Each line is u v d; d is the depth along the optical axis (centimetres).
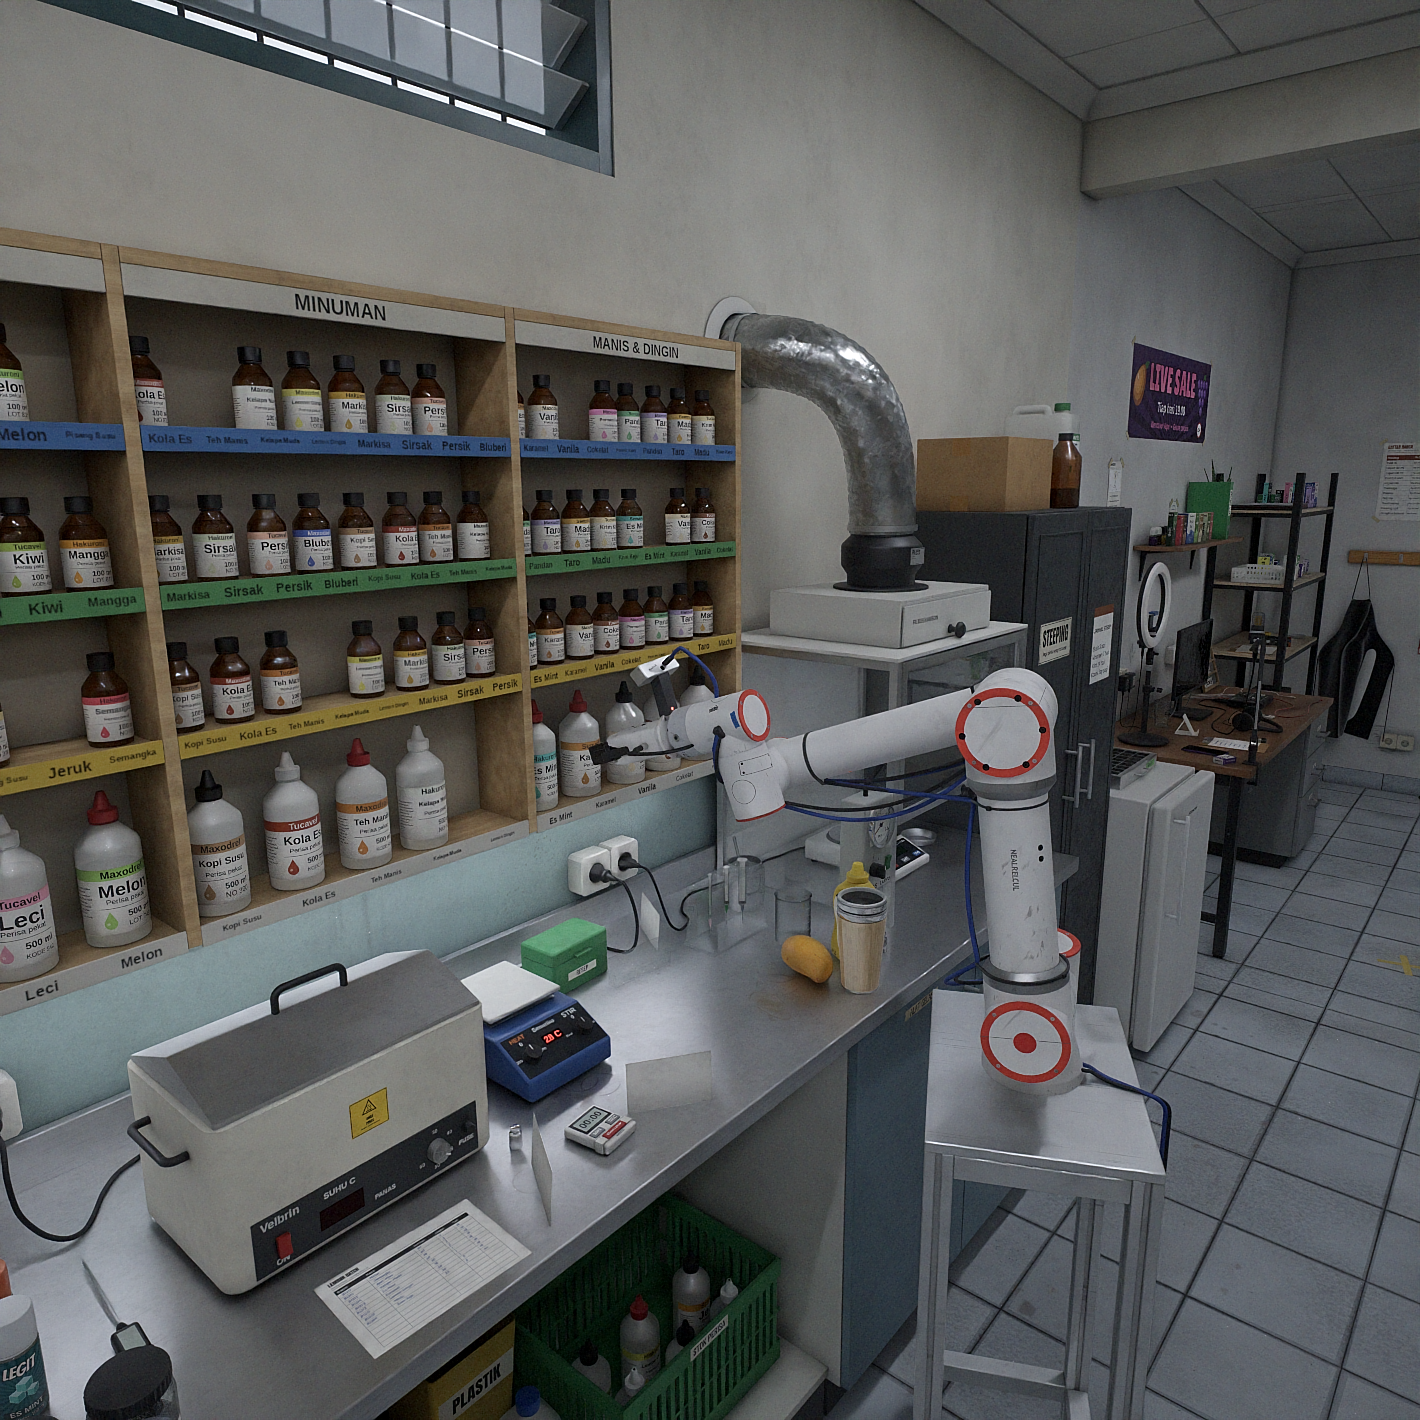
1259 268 523.2
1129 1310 137.9
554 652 175.3
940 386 286.2
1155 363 420.5
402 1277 115.1
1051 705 133.8
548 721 188.5
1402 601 568.7
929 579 257.8
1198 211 437.5
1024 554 240.8
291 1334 107.6
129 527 119.2
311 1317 109.7
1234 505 510.8
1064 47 294.5
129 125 124.6
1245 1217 250.1
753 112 211.3
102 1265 117.3
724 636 204.0
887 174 252.1
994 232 298.8
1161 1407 199.1
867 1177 185.5
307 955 157.9
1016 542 241.5
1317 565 592.3
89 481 124.6
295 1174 114.1
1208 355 475.5
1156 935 306.4
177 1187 114.8
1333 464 578.9
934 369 282.4
